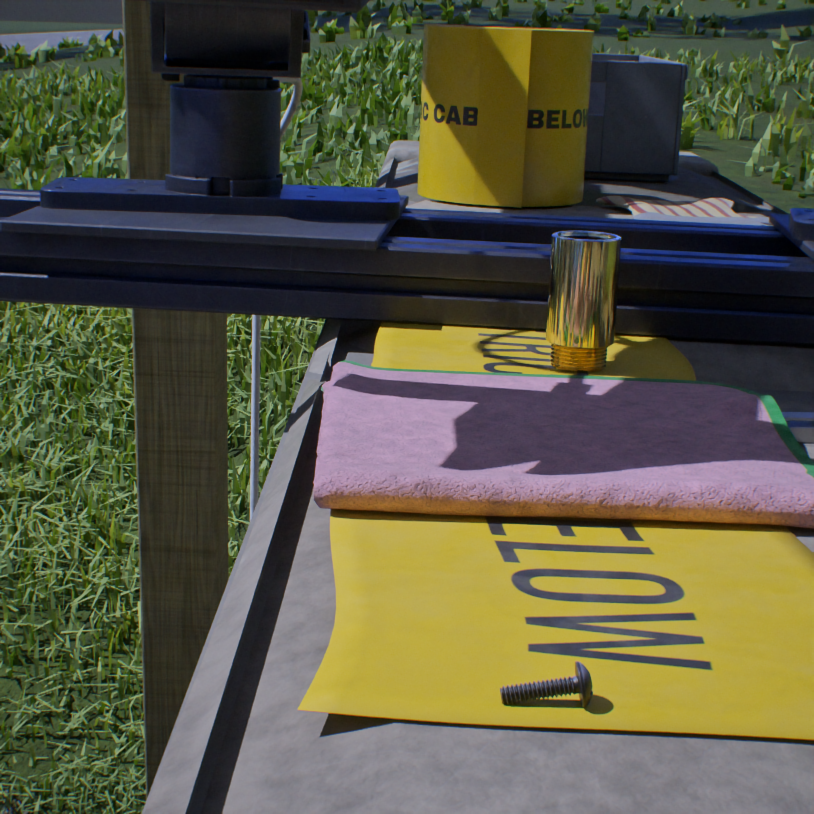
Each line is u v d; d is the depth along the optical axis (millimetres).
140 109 1516
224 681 375
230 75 826
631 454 534
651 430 567
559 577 439
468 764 330
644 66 1517
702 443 552
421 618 405
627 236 891
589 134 1535
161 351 1606
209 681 385
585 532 478
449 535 471
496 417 576
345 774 330
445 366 697
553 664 379
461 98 1280
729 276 767
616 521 490
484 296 785
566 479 487
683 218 1230
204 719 360
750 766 334
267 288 789
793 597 430
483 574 439
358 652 382
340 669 372
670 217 1230
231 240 768
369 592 422
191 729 359
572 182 1317
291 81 905
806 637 402
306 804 322
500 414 581
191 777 330
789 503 484
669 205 1305
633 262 770
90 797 2161
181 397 1624
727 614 416
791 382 745
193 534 1682
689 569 449
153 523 1678
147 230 771
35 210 817
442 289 789
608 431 563
